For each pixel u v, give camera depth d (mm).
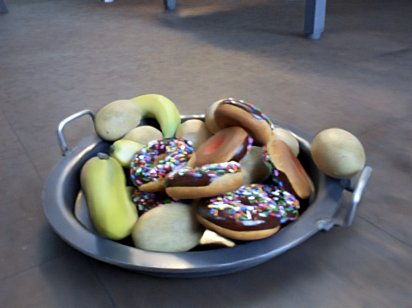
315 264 434
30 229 512
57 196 499
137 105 646
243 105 528
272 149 499
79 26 1773
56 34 1637
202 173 409
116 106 616
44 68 1187
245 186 510
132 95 941
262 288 408
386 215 503
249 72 1057
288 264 436
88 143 627
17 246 484
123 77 1071
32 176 630
